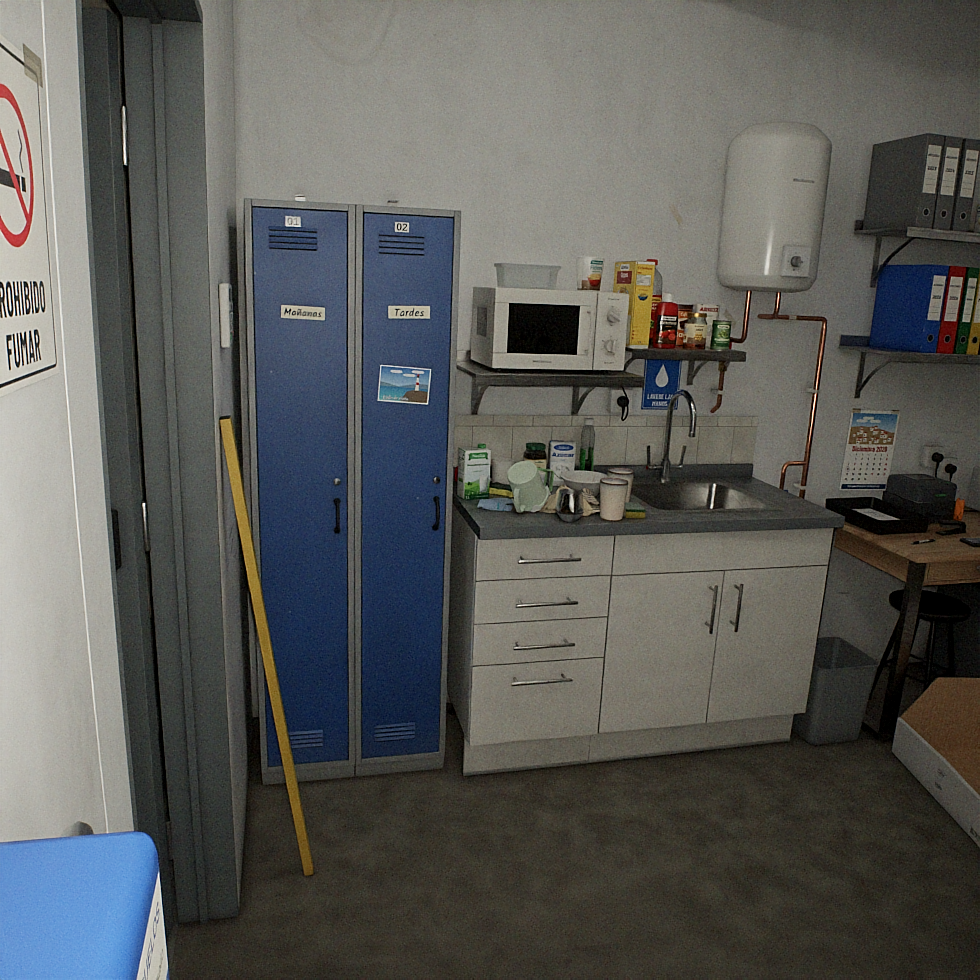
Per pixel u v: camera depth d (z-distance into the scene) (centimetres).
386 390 239.4
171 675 186.9
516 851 236.5
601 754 283.6
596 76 274.9
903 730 288.7
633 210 289.3
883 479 342.6
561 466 293.9
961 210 287.0
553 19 267.0
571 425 303.2
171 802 194.6
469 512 256.8
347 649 256.8
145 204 161.8
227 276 218.8
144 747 183.8
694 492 310.0
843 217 309.0
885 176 297.6
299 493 241.0
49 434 54.8
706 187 293.5
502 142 273.1
